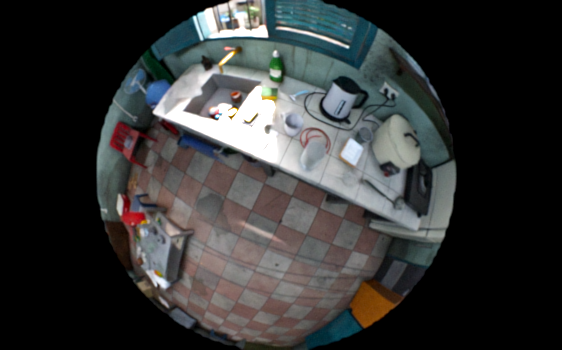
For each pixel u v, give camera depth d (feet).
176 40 1.339
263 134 2.255
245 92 3.025
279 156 2.186
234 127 2.287
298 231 4.458
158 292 3.561
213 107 2.891
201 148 2.605
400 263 3.917
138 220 2.610
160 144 5.109
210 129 2.292
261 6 4.514
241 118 2.295
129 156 3.670
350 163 2.036
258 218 4.549
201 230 4.463
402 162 1.563
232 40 1.818
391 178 2.102
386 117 2.149
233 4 2.874
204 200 4.660
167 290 3.734
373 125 2.294
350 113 2.334
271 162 2.197
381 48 0.885
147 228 3.023
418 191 1.714
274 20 1.194
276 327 3.523
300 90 2.424
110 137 2.588
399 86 1.308
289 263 4.250
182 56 2.381
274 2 0.700
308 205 4.609
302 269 4.195
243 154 4.248
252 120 2.295
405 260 2.762
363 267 4.093
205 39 1.764
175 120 2.364
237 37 1.717
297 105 2.355
